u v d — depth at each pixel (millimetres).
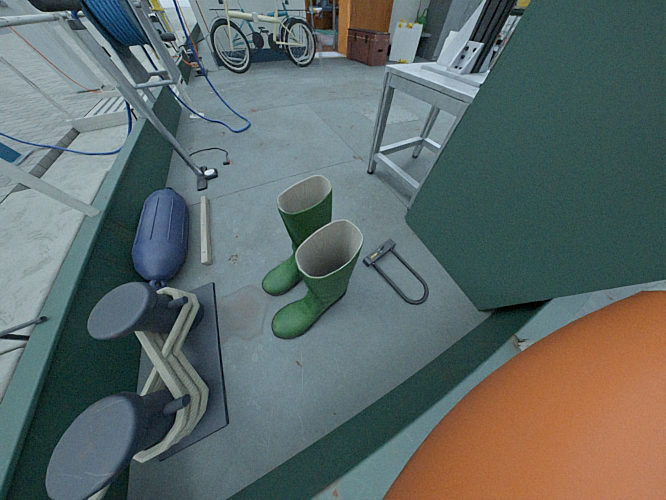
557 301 373
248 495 304
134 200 631
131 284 352
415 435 250
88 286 398
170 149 1025
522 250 377
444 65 544
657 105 181
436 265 649
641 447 66
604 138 225
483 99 339
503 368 137
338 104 1547
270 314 534
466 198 460
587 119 232
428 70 534
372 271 628
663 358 83
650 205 209
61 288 352
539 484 67
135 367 429
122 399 251
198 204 788
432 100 481
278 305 551
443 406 270
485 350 375
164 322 391
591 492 61
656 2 160
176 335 402
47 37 1389
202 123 1275
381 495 215
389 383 446
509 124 317
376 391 435
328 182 339
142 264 481
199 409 356
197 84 1860
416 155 1034
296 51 2625
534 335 333
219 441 371
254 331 505
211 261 623
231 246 666
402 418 310
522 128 302
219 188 853
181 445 354
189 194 824
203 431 370
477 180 415
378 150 823
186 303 421
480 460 83
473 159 405
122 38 672
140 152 753
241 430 383
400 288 595
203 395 371
